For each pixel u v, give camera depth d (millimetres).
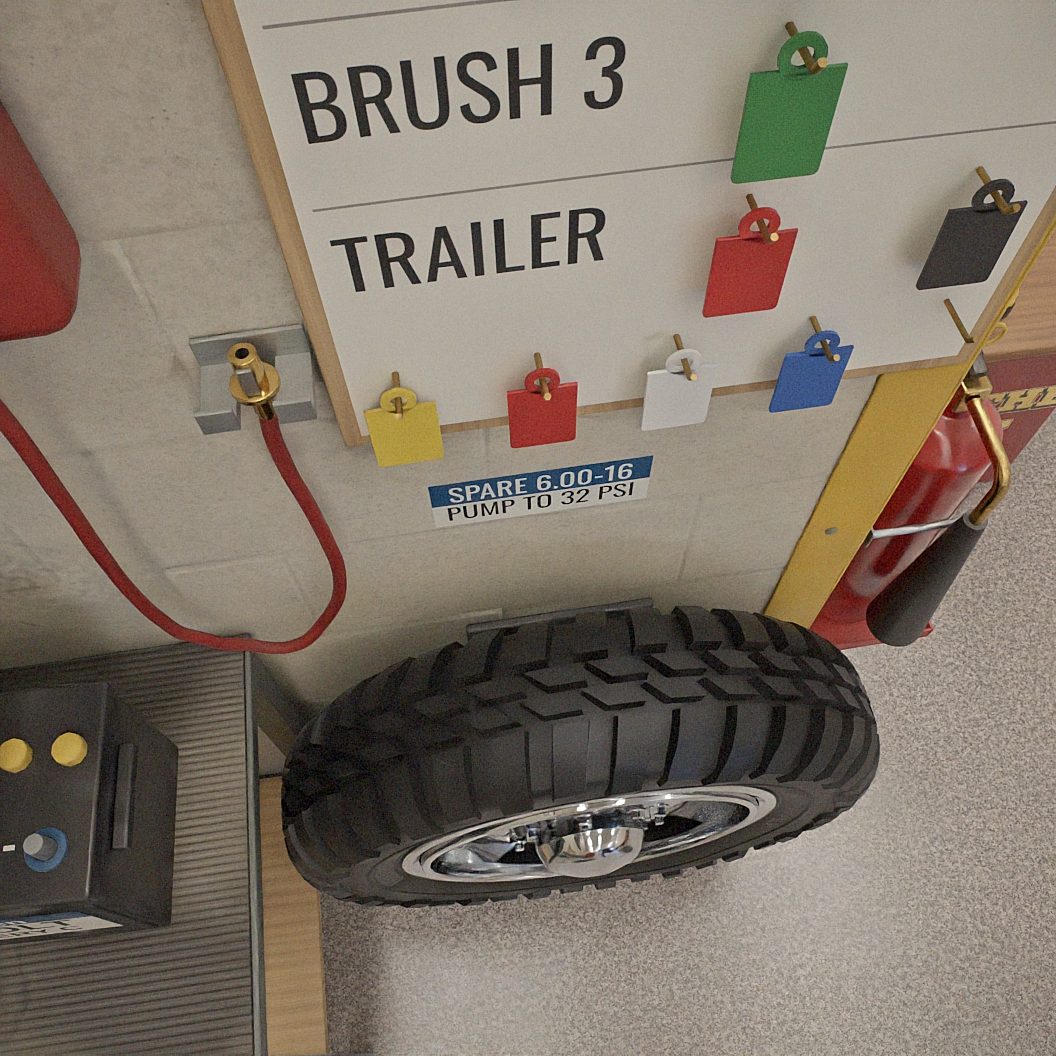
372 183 533
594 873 1137
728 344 710
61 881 745
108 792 802
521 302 637
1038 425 1712
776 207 596
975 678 1695
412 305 623
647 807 1159
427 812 914
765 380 757
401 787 904
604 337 681
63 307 510
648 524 983
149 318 624
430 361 676
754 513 997
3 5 435
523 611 1128
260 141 499
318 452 784
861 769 1029
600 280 630
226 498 822
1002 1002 1454
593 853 1105
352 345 648
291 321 646
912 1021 1445
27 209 471
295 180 524
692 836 1285
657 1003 1465
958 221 594
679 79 504
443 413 731
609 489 902
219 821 956
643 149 541
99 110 489
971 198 614
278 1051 1302
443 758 888
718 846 1317
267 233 577
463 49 471
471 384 705
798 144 520
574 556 1021
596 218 581
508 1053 1437
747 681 937
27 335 516
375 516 886
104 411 698
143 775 883
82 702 813
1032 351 1484
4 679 1030
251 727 1008
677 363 721
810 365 705
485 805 898
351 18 448
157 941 905
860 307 695
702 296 659
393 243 574
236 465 782
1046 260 1560
